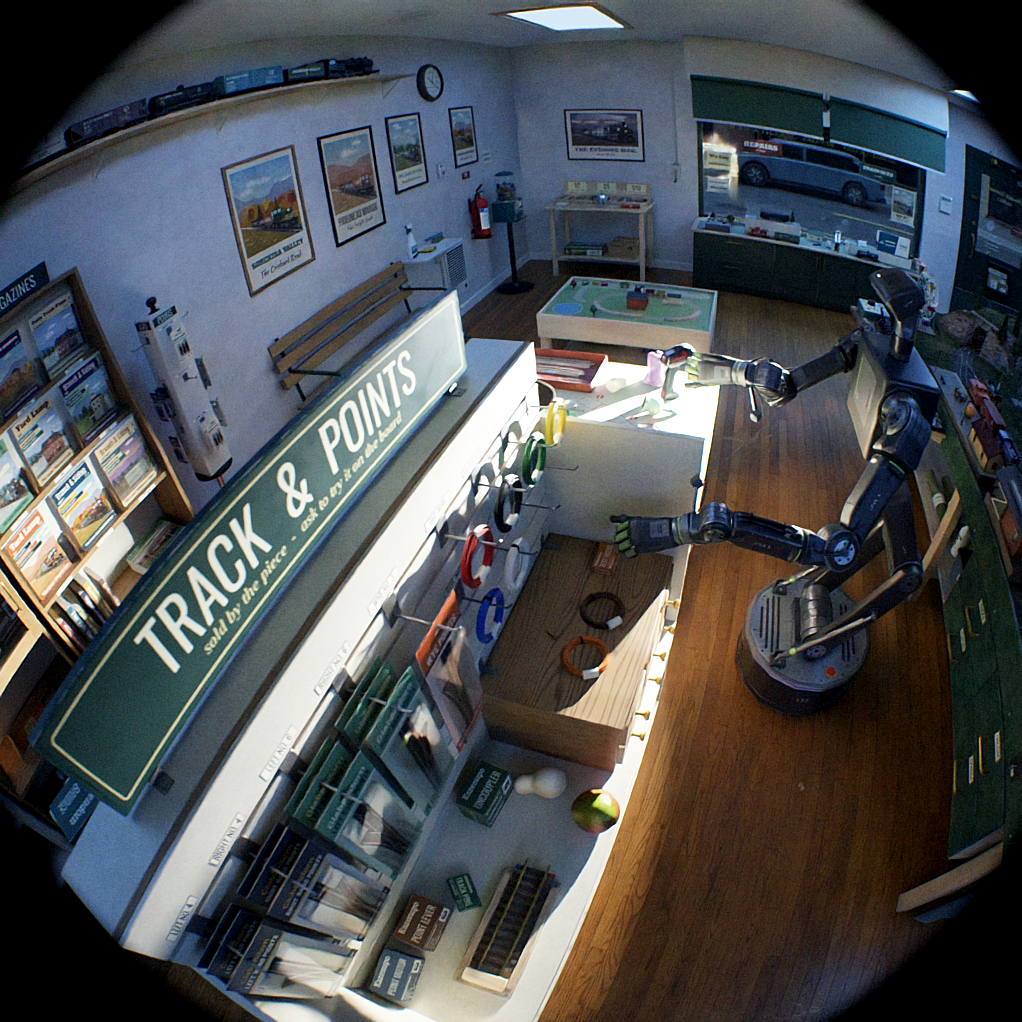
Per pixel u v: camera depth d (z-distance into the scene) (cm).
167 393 189.7
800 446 298.9
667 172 477.5
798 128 346.4
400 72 302.4
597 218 539.9
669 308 345.5
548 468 131.7
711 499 272.1
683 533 110.4
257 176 228.7
